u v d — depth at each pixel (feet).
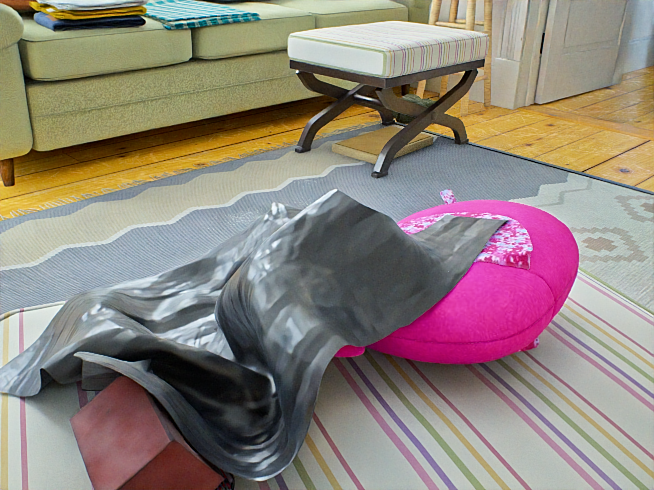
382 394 1.587
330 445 1.427
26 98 6.254
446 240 1.660
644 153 7.970
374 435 1.455
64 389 1.561
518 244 1.582
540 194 6.564
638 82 11.935
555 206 6.289
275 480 1.328
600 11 10.374
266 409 1.491
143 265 5.003
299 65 7.163
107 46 6.483
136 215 5.863
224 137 8.148
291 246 1.495
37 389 1.476
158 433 1.148
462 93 7.530
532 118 9.347
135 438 1.164
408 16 9.641
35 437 1.416
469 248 1.595
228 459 1.270
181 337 1.760
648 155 7.900
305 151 7.614
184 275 2.035
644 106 10.223
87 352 1.248
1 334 1.812
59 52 6.172
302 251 1.492
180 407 1.265
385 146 6.886
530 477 1.339
